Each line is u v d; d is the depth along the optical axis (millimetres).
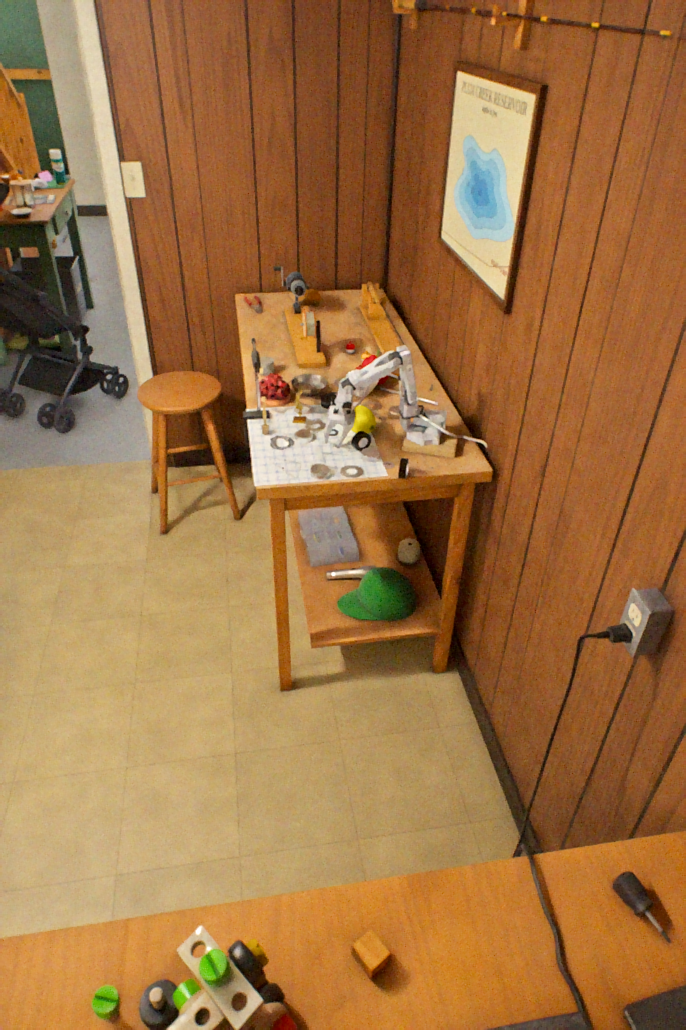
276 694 2194
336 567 2381
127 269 2671
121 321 4638
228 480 2809
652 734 1190
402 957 911
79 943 918
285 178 2584
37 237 3687
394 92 2461
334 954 913
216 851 1790
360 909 958
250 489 3096
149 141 2444
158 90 2359
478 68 1669
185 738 2060
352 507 2661
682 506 1057
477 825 1859
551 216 1397
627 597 1233
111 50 2274
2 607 2482
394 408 2003
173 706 2151
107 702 2159
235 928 936
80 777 1952
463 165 1851
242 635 2393
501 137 1592
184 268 2716
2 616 2446
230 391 3055
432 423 1784
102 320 4646
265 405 2036
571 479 1405
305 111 2466
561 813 1587
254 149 2511
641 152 1085
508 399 1695
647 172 1074
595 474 1308
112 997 824
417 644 2373
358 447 1824
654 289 1081
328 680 2243
